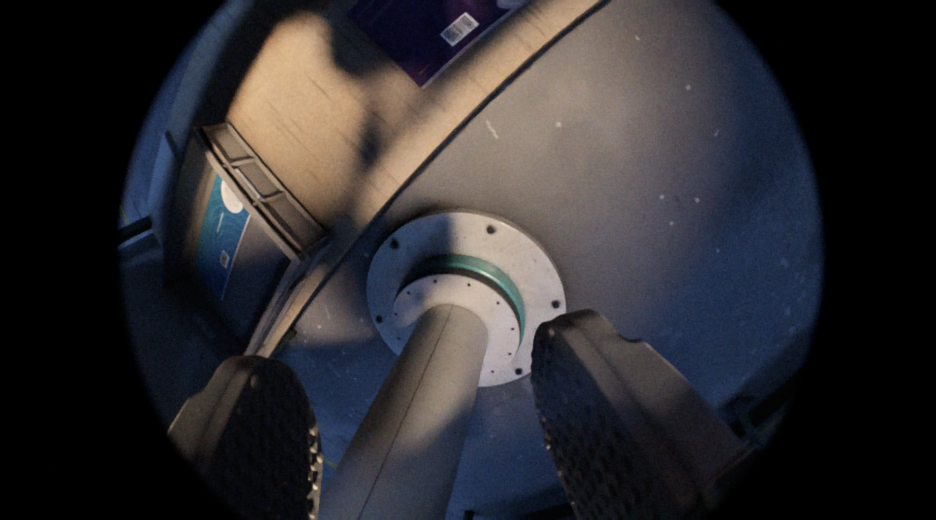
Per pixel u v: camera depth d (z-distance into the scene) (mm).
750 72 470
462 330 621
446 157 713
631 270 734
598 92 596
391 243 760
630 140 621
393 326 750
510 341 706
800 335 684
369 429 386
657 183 644
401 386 463
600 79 583
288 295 637
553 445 60
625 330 801
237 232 616
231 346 756
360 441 367
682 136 589
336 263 626
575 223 718
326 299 943
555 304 744
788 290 647
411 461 342
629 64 555
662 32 502
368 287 834
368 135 502
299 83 481
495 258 737
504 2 368
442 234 737
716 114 545
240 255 651
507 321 686
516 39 405
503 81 440
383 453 342
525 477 1158
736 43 450
